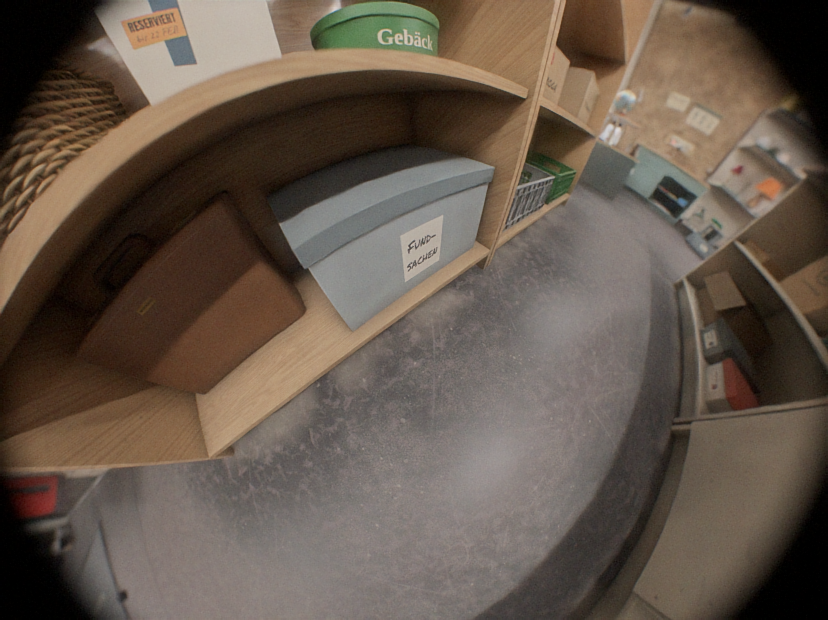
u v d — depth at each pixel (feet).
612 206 3.384
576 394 1.226
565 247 2.150
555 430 1.107
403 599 0.463
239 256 0.705
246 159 0.693
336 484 0.985
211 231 0.518
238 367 1.140
